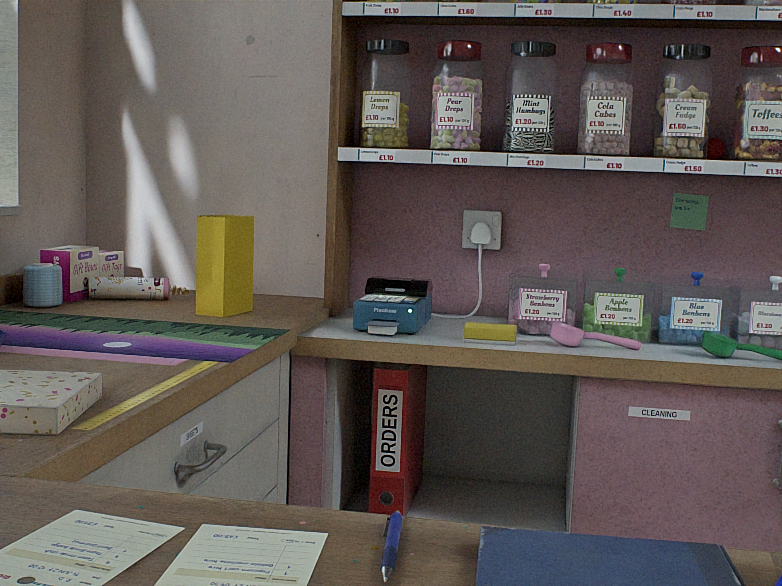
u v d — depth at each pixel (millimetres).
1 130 2017
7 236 1995
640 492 1745
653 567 685
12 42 1990
